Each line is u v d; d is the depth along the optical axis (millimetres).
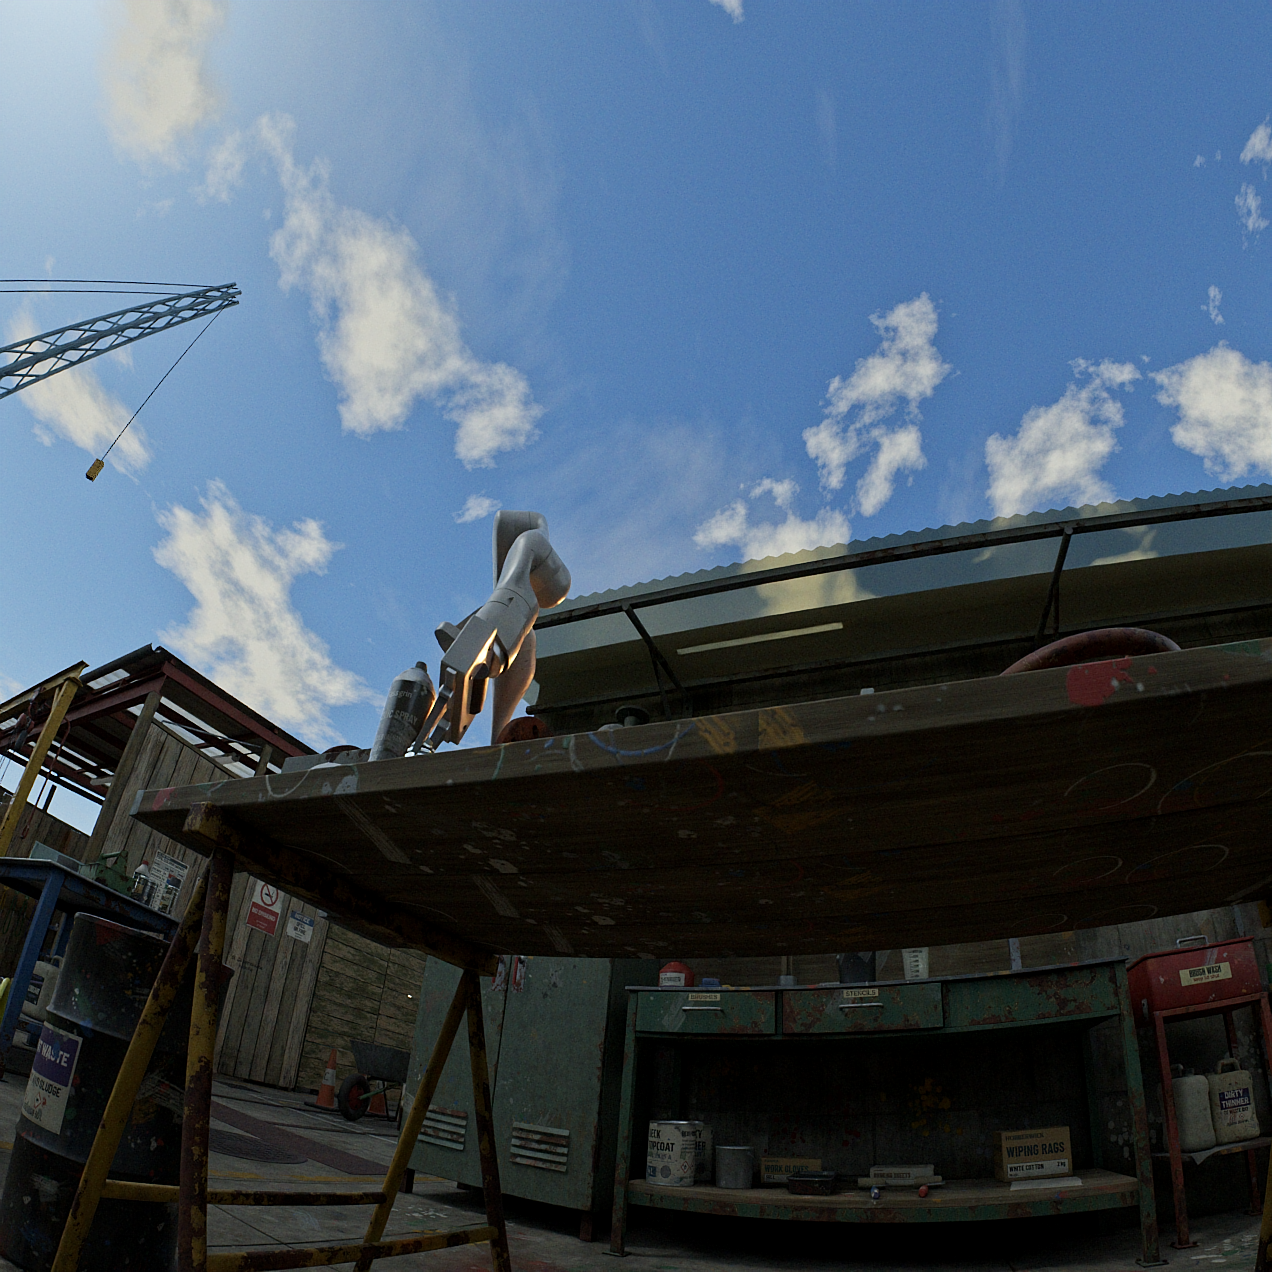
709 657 3334
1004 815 564
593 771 533
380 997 6986
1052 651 536
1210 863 672
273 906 5627
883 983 1981
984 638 3046
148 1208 789
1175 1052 2006
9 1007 1704
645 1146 2477
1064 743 454
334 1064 4892
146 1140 821
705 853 671
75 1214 502
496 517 1137
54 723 3890
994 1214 1568
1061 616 2875
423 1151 2250
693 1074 2620
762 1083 2514
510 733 920
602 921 936
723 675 3462
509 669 1195
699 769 516
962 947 2472
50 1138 708
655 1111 2588
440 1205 2141
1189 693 393
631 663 3417
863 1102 2350
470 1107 2290
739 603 2901
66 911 2943
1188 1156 1537
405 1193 2217
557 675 3532
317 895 837
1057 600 2535
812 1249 2013
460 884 842
